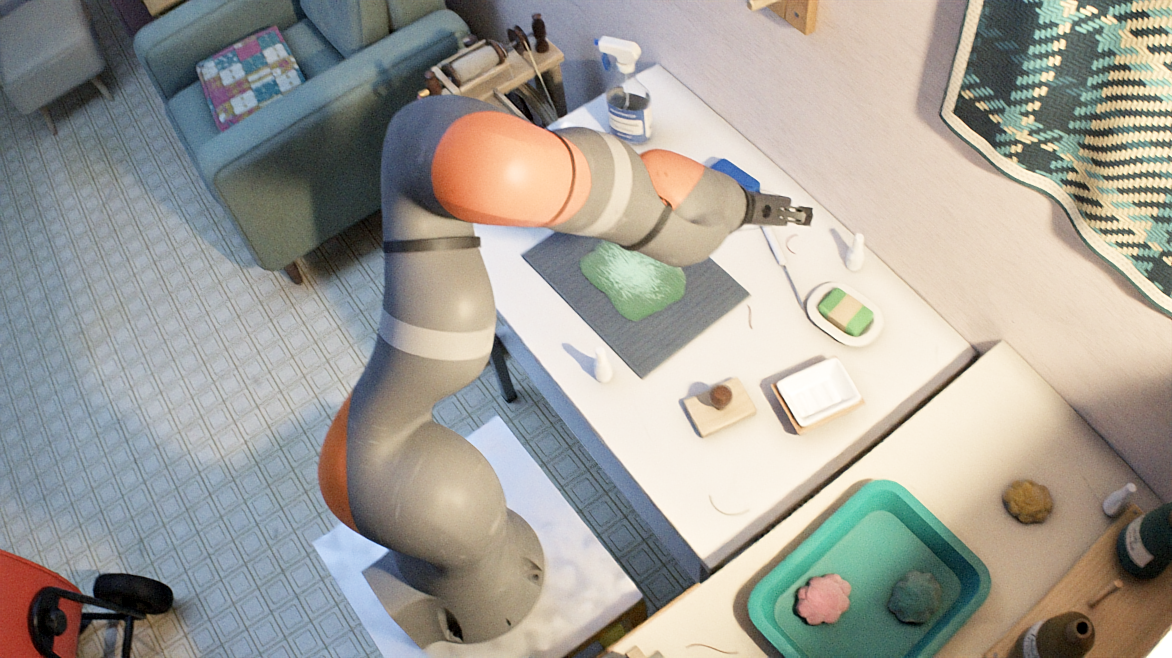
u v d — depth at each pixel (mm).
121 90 3360
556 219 1086
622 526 2286
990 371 1452
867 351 1585
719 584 1329
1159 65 894
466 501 1140
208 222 2942
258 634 2224
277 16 2738
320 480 1199
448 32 2403
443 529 1129
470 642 1443
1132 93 953
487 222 1036
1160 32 870
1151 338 1163
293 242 2560
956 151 1334
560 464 2388
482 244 1786
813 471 1486
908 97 1362
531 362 2223
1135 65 929
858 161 1575
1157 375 1187
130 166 3129
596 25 2146
